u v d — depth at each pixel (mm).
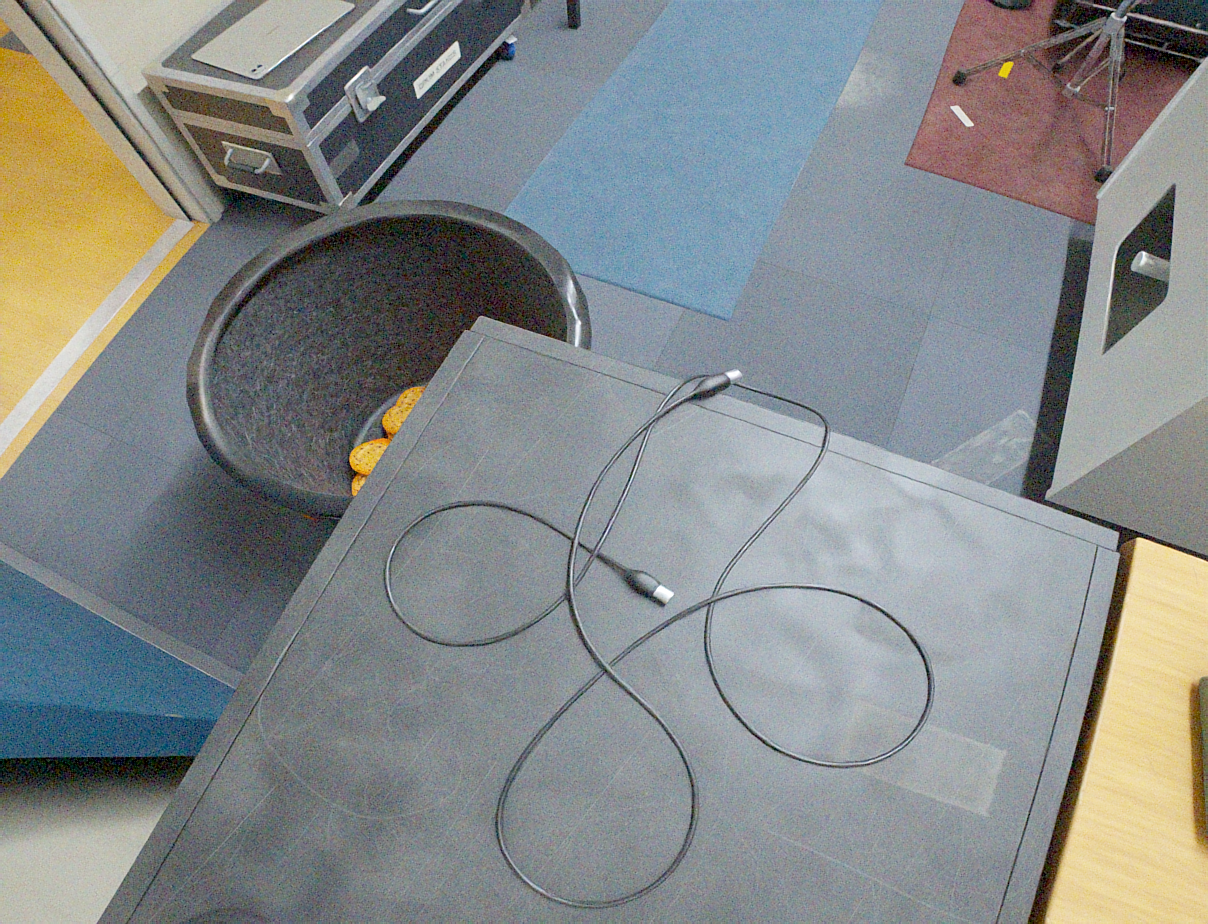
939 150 1845
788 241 1724
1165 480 1081
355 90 1458
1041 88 1957
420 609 481
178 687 903
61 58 1312
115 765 969
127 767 985
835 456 520
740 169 1820
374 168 1656
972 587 477
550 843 419
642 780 433
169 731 746
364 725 450
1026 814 415
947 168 1817
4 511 1479
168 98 1431
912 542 492
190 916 401
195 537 1446
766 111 1913
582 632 467
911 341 1601
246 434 1126
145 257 1763
